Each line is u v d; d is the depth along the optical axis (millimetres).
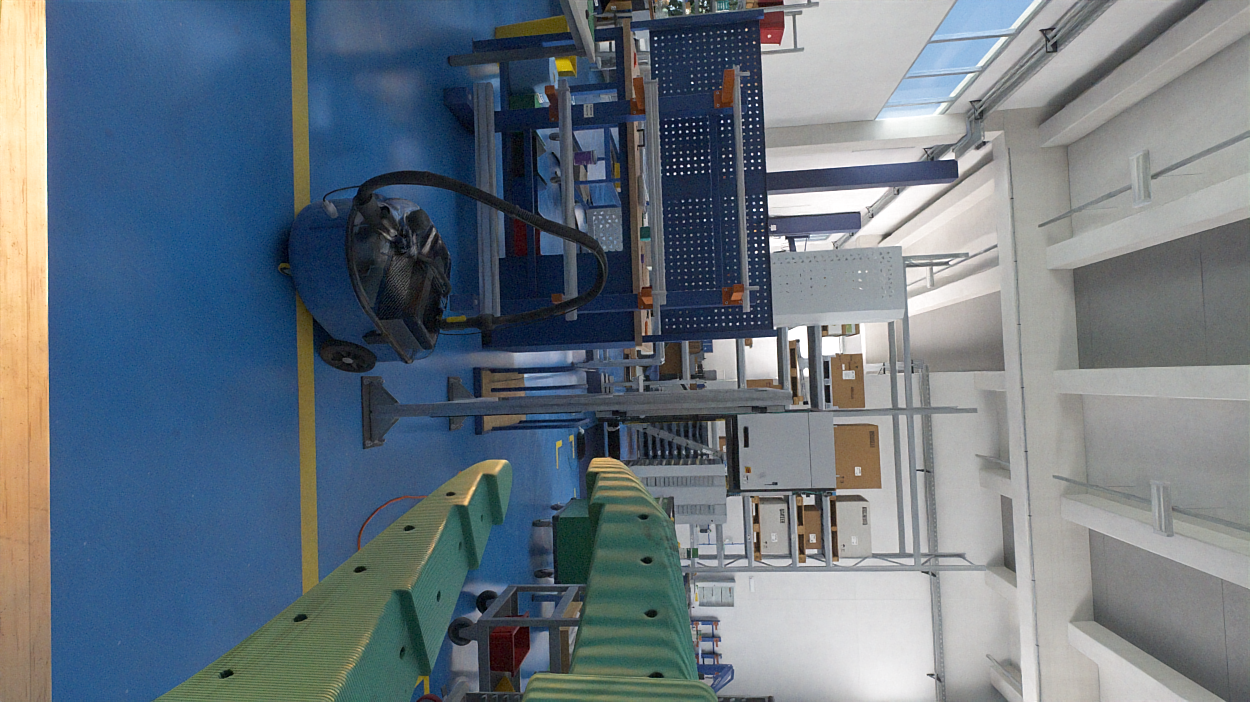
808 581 14543
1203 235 8255
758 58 3481
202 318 1557
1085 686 10909
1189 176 8487
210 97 1613
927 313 18114
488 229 3224
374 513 2322
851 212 18178
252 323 1732
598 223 6934
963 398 14290
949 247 16463
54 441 1187
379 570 91
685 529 14872
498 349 3770
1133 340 9653
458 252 3287
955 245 16085
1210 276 8170
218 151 1632
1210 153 7411
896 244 19349
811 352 12677
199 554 1518
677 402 2217
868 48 9003
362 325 1900
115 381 1317
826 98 10587
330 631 80
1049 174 11196
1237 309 7785
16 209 271
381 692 82
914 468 11591
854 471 11752
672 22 3494
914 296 19214
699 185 3497
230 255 1660
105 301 1302
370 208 1722
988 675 14076
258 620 1709
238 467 1658
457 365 3210
